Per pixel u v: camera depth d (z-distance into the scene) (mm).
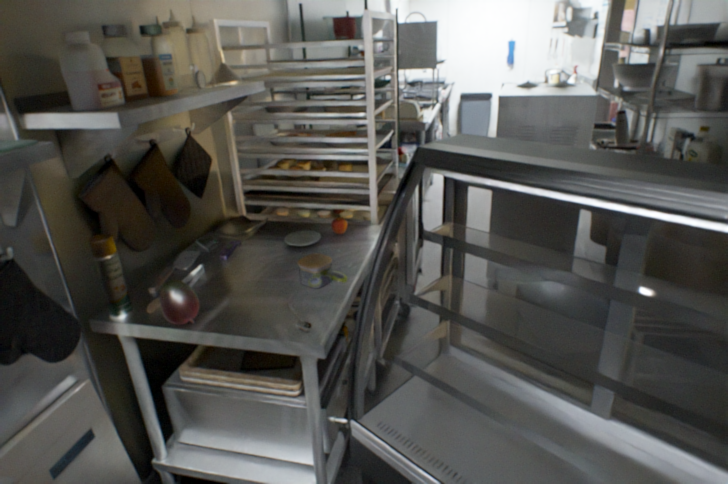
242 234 1995
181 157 1801
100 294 1525
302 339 1300
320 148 2159
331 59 2333
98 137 1304
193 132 1967
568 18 5616
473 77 7660
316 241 1873
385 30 5144
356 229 2030
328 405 1549
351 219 2158
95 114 1163
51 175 1326
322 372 1695
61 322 1286
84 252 1453
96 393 1469
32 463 1257
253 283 1614
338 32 2995
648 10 3747
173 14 1660
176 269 1741
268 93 2661
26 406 1286
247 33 2387
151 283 1646
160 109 1304
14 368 1246
